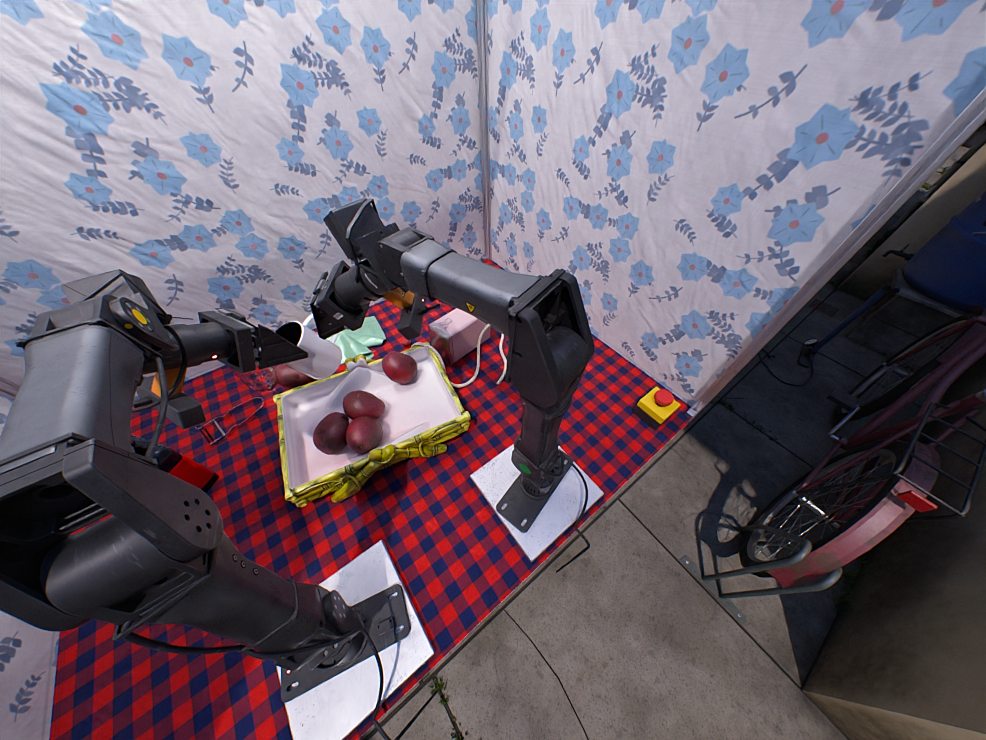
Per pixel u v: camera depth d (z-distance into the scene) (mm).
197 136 576
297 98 625
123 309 324
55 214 534
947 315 1740
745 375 1922
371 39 637
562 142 716
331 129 686
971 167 1790
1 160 474
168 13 482
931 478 814
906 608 1001
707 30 445
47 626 206
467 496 640
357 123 707
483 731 991
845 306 2339
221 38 526
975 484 755
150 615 239
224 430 733
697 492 1466
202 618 278
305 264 825
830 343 2092
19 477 192
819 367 1958
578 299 321
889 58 344
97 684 465
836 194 421
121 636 231
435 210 954
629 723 1002
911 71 337
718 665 1090
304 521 608
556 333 342
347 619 424
